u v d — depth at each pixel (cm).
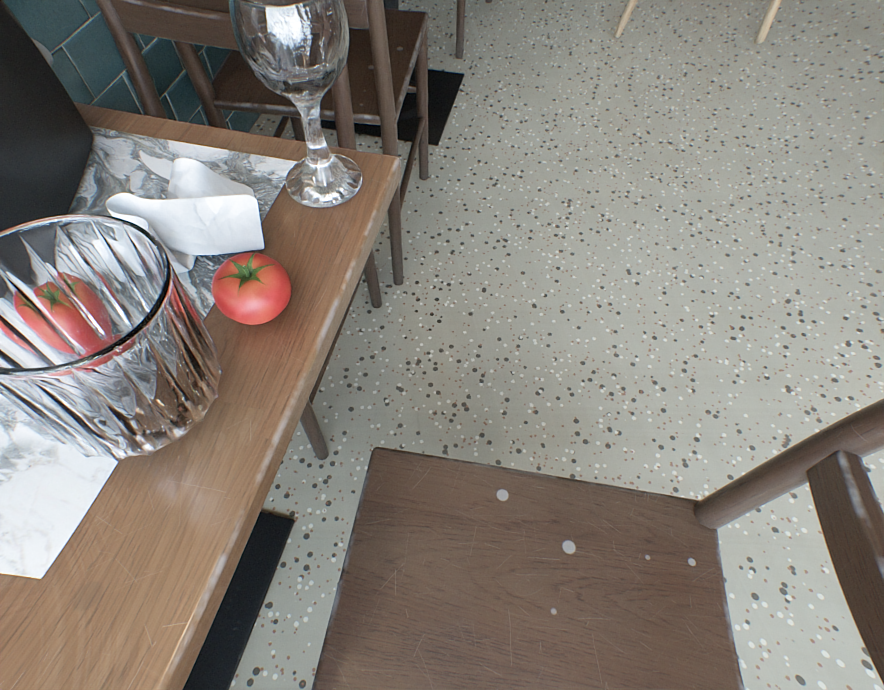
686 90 192.4
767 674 97.5
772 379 128.8
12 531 36.8
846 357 131.9
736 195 163.1
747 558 107.1
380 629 59.4
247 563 106.2
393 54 122.4
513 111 187.5
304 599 103.7
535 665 57.4
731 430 121.7
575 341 135.2
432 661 57.7
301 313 46.5
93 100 121.2
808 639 100.5
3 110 46.3
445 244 153.9
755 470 56.2
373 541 64.4
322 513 112.5
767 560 107.0
